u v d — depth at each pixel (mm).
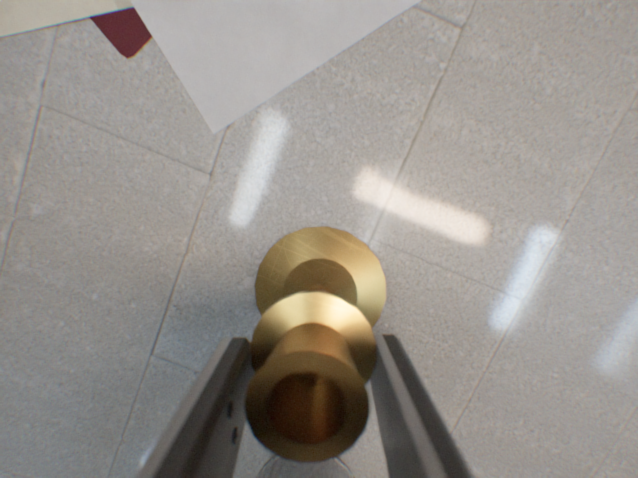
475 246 139
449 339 146
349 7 123
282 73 127
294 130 131
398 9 122
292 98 129
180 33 124
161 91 129
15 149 134
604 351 146
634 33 124
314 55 126
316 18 124
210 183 135
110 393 153
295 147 132
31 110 131
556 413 152
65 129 132
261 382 58
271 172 134
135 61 127
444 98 129
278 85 128
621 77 127
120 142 133
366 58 126
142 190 136
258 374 57
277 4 123
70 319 146
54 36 126
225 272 142
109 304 145
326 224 138
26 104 131
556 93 128
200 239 139
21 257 142
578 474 158
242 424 74
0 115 131
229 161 134
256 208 137
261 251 140
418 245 139
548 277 141
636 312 143
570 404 151
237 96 129
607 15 123
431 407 57
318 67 127
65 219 139
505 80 127
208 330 147
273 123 131
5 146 133
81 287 144
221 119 130
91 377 151
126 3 123
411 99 129
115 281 143
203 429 52
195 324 146
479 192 135
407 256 140
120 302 145
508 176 134
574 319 144
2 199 137
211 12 123
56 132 132
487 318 144
